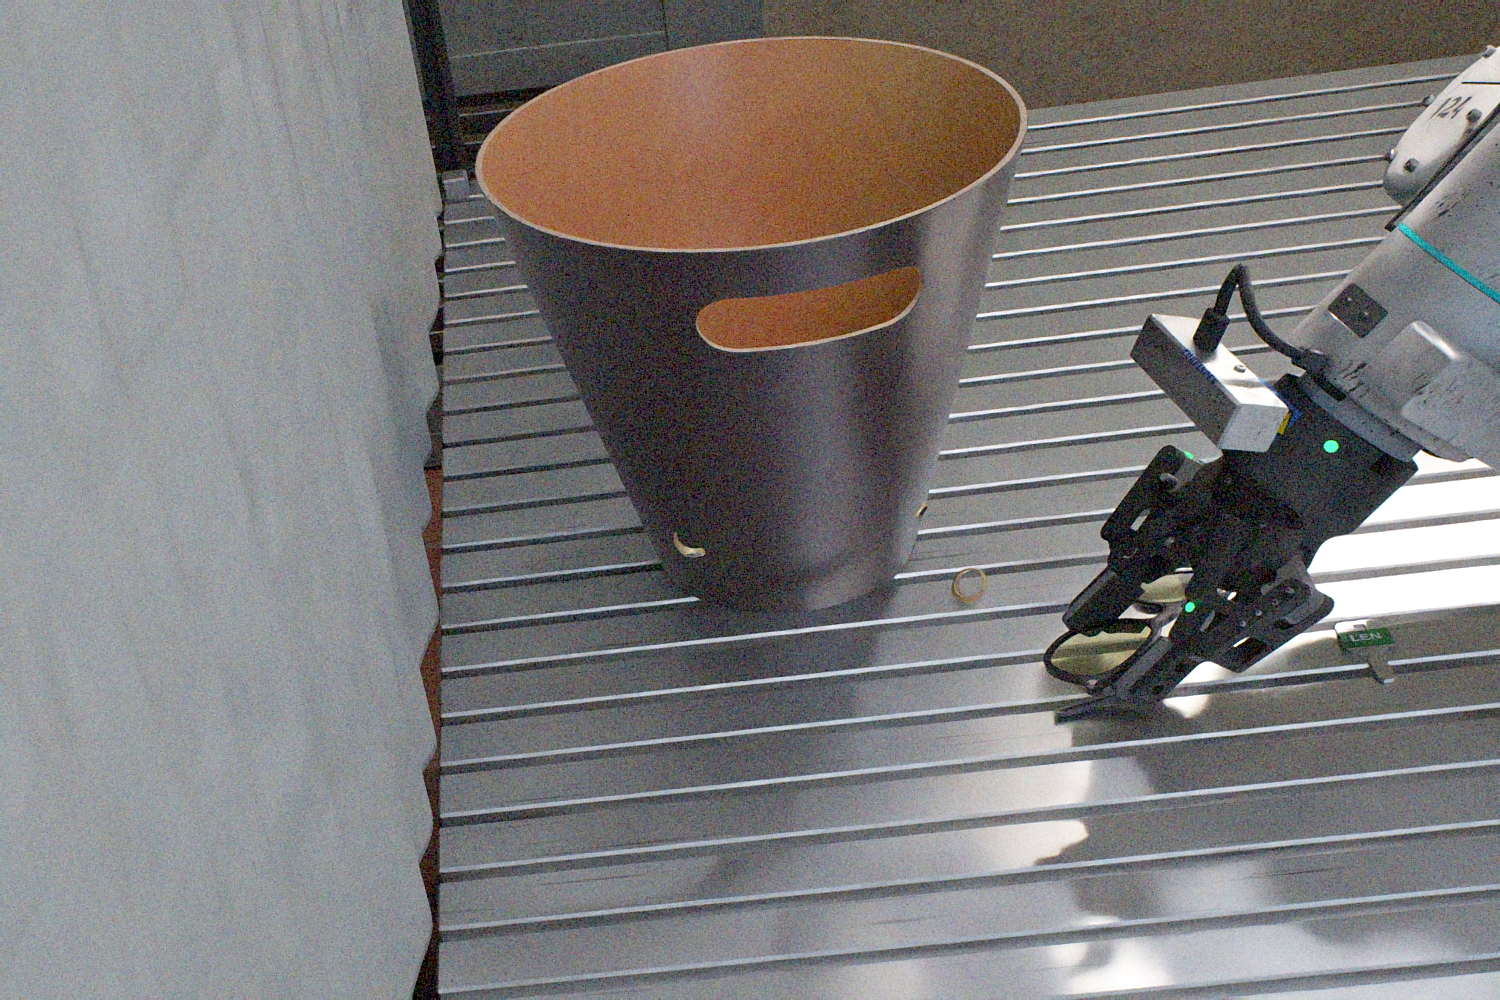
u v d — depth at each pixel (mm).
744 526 1135
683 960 982
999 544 1213
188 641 617
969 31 2673
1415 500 1195
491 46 2391
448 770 1122
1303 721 1059
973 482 1268
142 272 625
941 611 1170
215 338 751
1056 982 941
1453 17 2672
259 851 672
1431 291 959
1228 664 1028
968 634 1150
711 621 1190
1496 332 951
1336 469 997
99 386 561
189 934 578
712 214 1225
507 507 1319
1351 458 994
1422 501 1194
